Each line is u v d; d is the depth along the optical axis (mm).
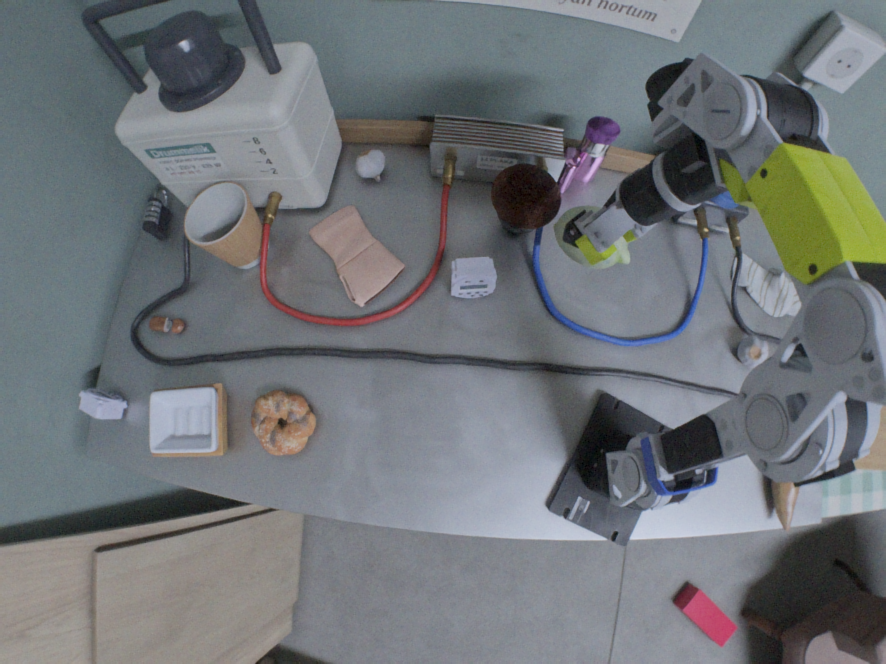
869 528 1168
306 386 509
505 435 498
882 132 390
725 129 187
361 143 609
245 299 538
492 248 562
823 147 166
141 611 503
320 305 537
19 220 339
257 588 892
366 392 509
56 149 371
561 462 491
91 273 486
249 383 508
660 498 330
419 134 582
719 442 240
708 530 466
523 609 1134
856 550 1146
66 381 451
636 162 575
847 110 384
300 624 1102
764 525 465
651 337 525
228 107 365
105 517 523
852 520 1181
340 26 431
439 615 1127
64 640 354
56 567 370
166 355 514
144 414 491
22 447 366
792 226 159
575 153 532
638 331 536
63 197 404
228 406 499
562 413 506
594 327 536
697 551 1176
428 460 489
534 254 542
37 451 392
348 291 540
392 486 480
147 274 547
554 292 548
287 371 513
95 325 507
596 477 438
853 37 263
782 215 165
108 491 537
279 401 475
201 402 475
